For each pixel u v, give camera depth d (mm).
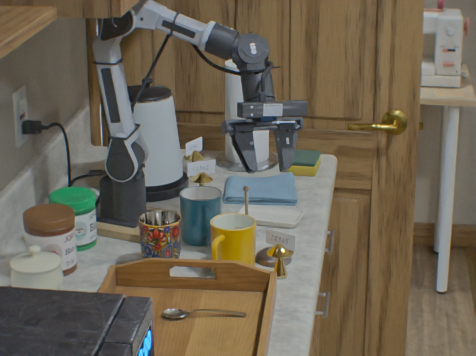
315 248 2091
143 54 2750
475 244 4369
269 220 2189
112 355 1112
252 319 1797
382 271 2831
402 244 2797
